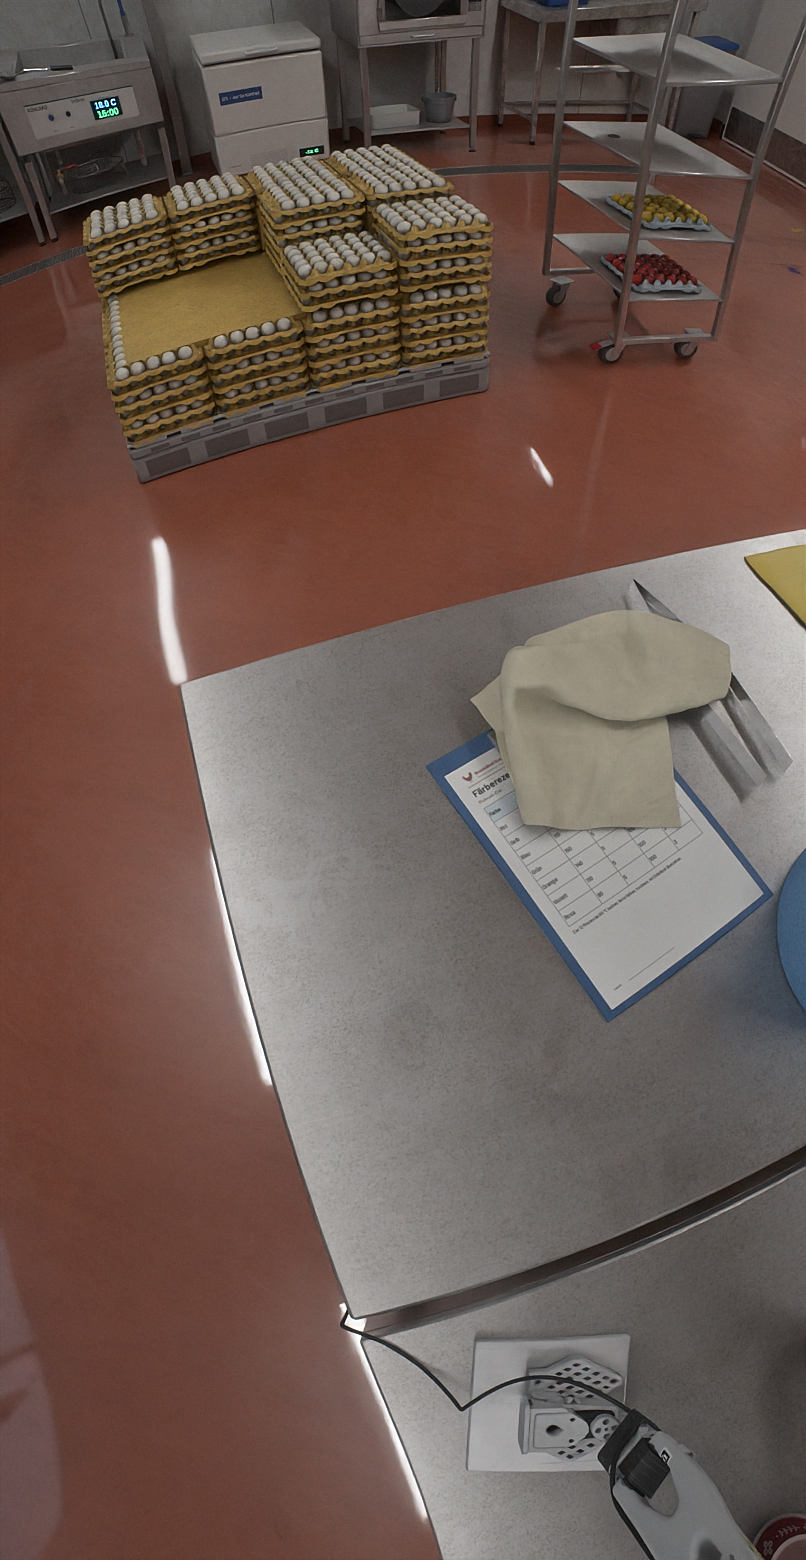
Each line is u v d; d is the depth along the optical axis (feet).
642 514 7.196
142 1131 4.865
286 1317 4.299
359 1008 2.442
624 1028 2.391
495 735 2.816
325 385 7.312
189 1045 5.140
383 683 2.964
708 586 3.161
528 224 10.457
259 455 7.663
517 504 7.249
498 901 2.588
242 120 10.827
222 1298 4.348
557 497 7.292
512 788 2.752
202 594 6.841
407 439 7.705
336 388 7.392
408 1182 2.199
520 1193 2.175
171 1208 4.629
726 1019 2.387
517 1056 2.365
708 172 5.760
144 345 6.497
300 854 2.672
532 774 2.683
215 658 6.525
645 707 2.821
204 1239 4.538
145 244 6.579
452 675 2.974
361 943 2.535
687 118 13.567
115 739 6.206
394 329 7.037
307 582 6.860
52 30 10.044
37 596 6.936
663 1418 1.796
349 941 2.538
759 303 9.451
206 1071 5.061
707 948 2.495
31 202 10.525
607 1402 1.693
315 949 2.528
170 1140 4.843
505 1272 2.062
